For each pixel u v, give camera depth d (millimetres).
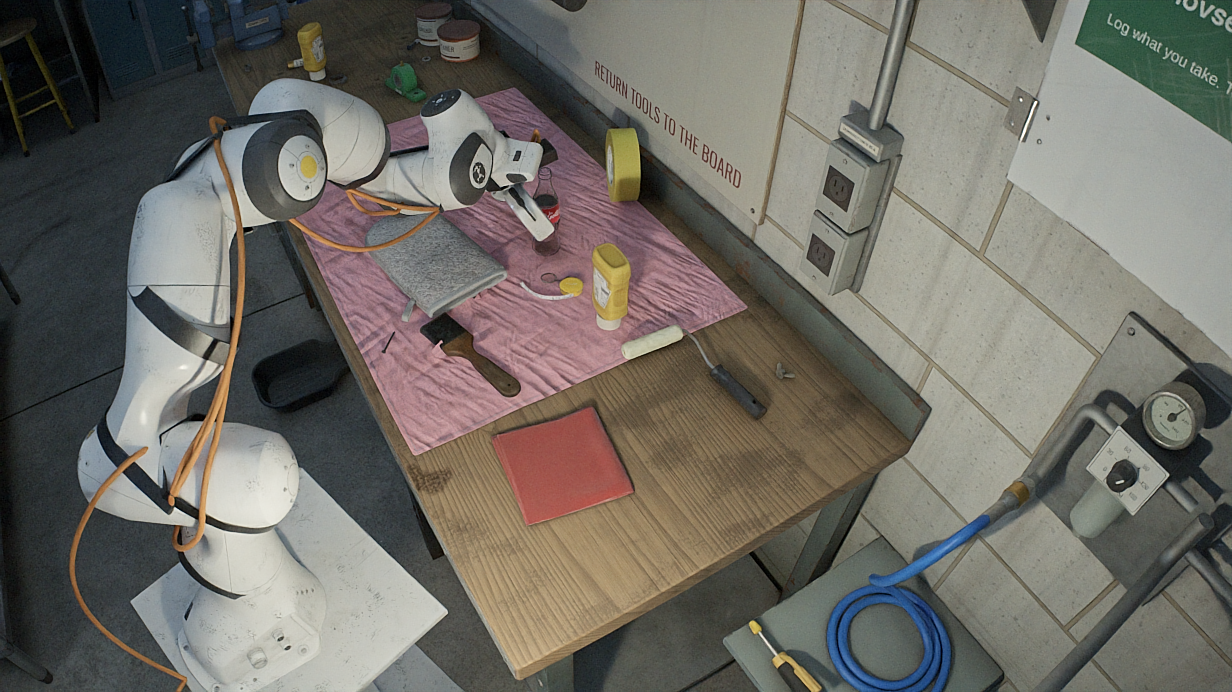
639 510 1073
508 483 1098
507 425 1168
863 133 980
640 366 1254
